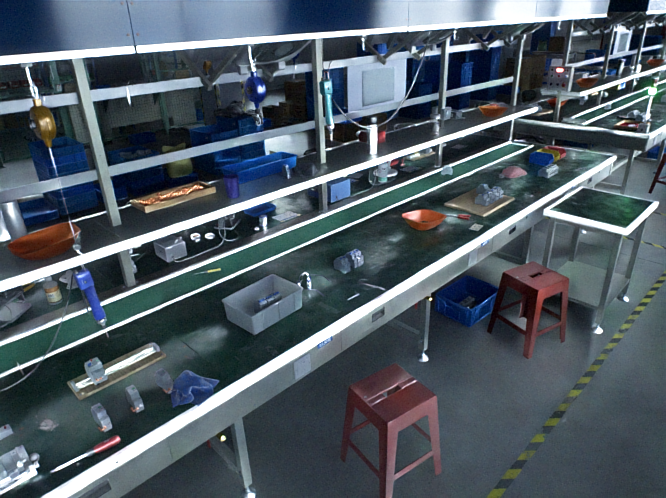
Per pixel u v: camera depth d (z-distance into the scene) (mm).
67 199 5402
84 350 1952
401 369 2223
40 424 1596
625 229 2820
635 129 5016
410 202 3337
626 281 3398
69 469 1431
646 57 7519
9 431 1555
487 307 3367
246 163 2892
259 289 2222
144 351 1904
